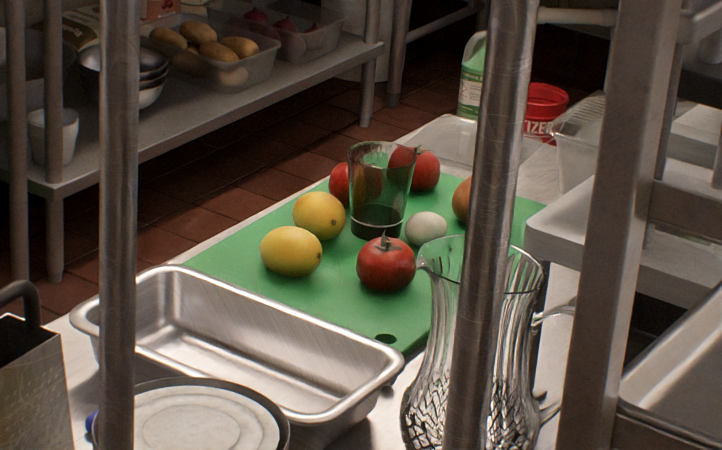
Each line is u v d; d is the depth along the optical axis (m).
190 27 4.327
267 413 1.337
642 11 0.828
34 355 1.333
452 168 2.244
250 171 4.384
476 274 0.956
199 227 4.061
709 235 0.877
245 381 1.709
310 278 1.899
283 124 4.692
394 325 1.813
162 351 1.751
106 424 1.184
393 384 1.726
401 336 1.793
